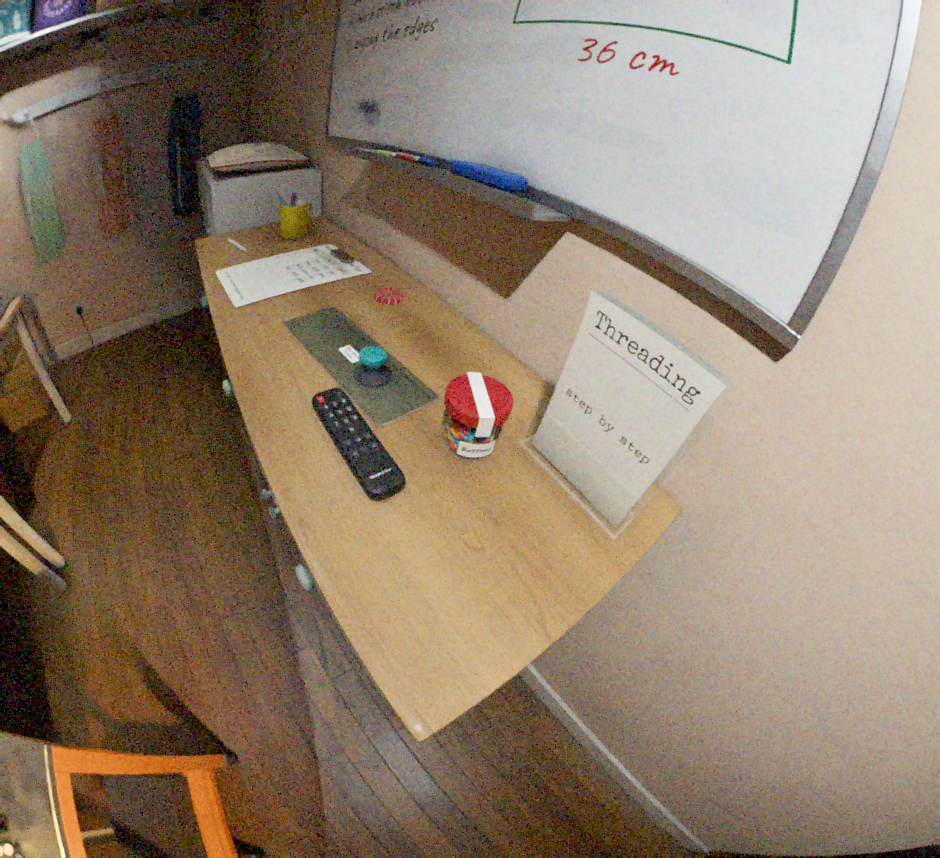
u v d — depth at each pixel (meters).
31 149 0.735
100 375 1.601
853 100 0.113
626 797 0.743
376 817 0.667
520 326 0.589
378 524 0.366
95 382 1.557
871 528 0.234
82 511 1.067
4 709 0.407
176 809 0.381
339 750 0.795
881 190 0.141
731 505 0.388
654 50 0.233
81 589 0.867
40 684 0.562
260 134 1.449
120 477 1.227
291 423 0.438
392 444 0.442
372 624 0.296
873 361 0.207
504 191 0.428
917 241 0.130
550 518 0.403
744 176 0.242
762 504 0.351
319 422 0.447
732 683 0.427
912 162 0.100
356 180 0.835
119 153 1.164
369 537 0.355
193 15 0.857
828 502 0.278
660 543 0.498
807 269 0.231
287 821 0.600
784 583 0.339
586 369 0.362
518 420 0.505
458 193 0.581
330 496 0.379
